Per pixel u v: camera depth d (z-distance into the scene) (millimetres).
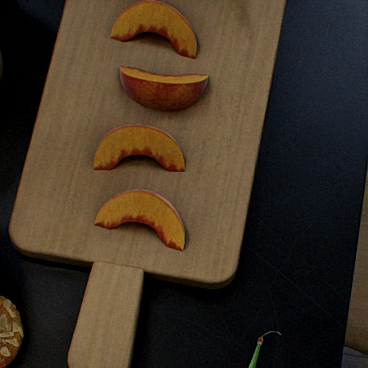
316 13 849
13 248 778
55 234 764
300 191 805
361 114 827
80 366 739
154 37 813
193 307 774
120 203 760
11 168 795
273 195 803
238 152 791
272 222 797
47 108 791
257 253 789
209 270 764
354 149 818
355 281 1070
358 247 1082
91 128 789
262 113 802
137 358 761
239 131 796
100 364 740
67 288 772
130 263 762
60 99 794
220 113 799
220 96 803
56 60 802
